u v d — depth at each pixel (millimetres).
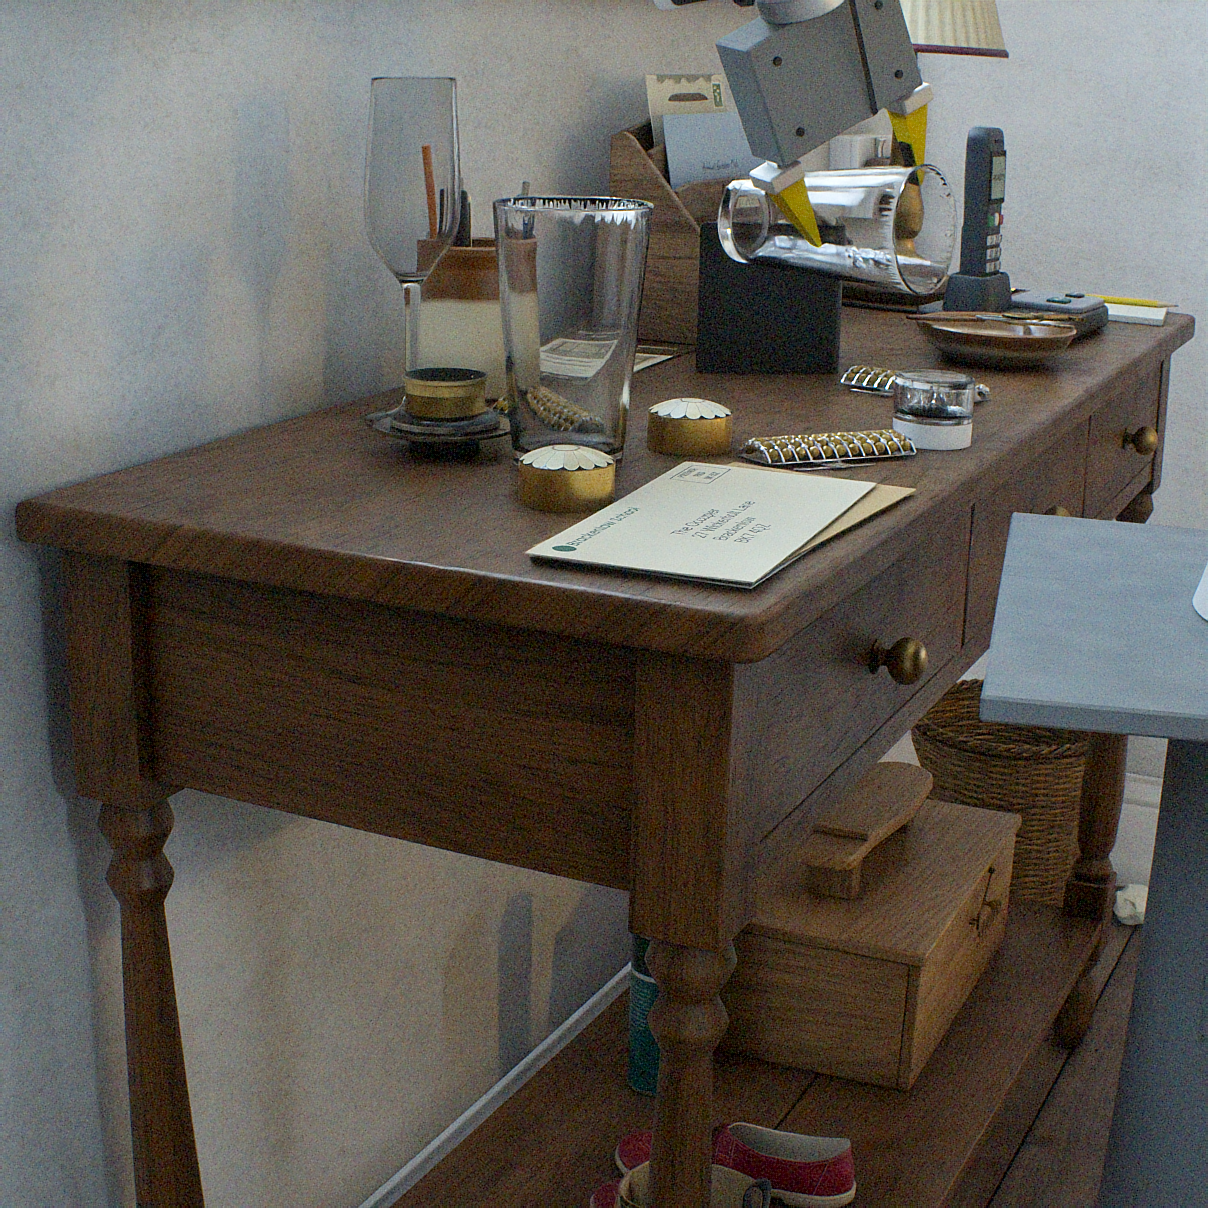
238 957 1301
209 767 1041
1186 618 922
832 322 1418
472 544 939
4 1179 1094
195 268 1151
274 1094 1364
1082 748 2176
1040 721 803
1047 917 2010
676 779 899
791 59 1194
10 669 1053
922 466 1134
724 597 862
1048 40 2271
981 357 1476
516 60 1464
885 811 1790
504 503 1020
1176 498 2346
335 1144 1453
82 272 1057
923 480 1099
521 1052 1735
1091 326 1675
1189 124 2221
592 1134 1592
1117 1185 1004
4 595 1040
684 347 1519
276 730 1014
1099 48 2245
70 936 1131
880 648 1073
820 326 1418
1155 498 2358
